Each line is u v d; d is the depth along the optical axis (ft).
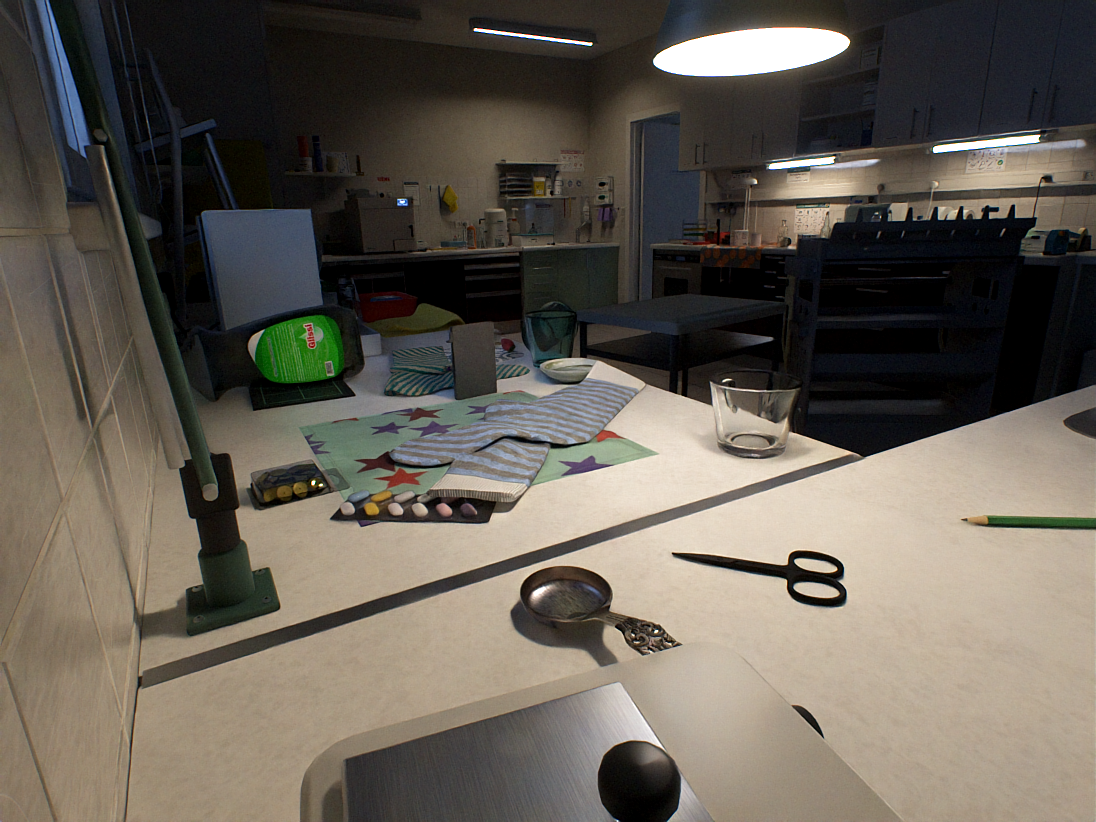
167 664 1.147
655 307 7.560
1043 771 0.883
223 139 8.613
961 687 1.042
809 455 2.050
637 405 2.644
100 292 1.575
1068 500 1.689
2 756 0.507
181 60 8.306
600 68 21.707
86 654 0.815
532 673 1.101
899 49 11.959
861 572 1.380
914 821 0.816
